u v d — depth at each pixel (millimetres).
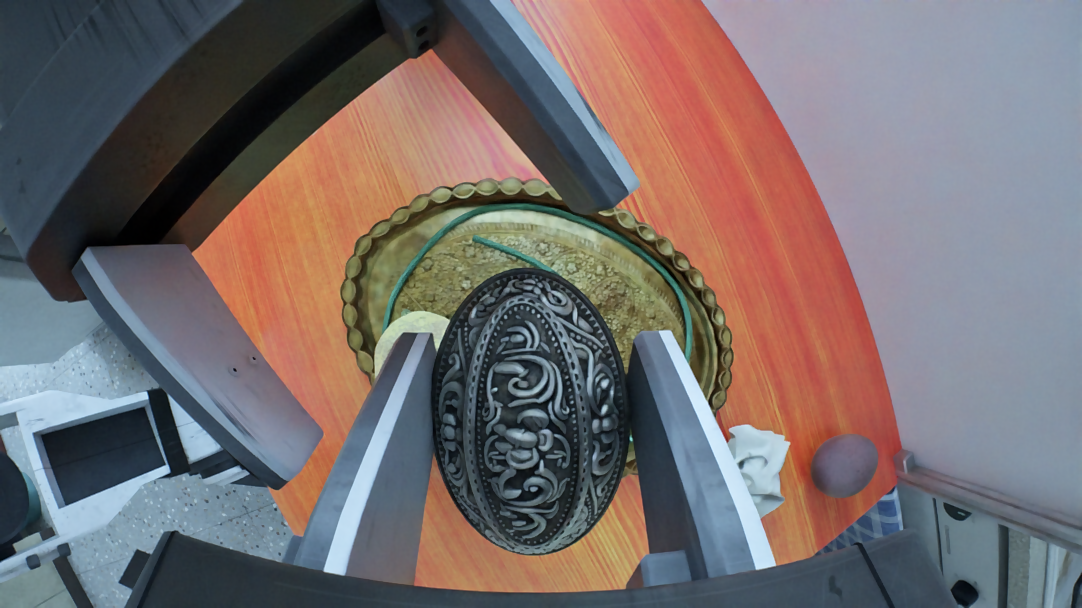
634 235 316
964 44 145
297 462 69
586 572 306
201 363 62
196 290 73
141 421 361
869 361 333
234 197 85
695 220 330
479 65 68
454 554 302
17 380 963
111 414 321
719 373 306
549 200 314
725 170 335
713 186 333
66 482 245
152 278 61
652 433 73
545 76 63
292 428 76
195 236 83
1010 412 193
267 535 1016
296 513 296
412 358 82
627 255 324
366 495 51
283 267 309
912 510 417
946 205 209
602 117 331
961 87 161
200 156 69
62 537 205
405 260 314
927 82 183
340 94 85
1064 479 146
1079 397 134
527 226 321
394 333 254
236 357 74
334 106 88
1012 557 241
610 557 308
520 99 65
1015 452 190
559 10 337
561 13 337
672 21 343
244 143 72
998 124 148
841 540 528
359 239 296
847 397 329
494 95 74
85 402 275
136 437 347
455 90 326
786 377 326
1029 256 156
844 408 328
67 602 796
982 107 153
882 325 318
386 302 311
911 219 246
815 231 337
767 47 306
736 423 321
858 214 300
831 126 286
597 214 310
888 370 326
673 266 310
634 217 309
